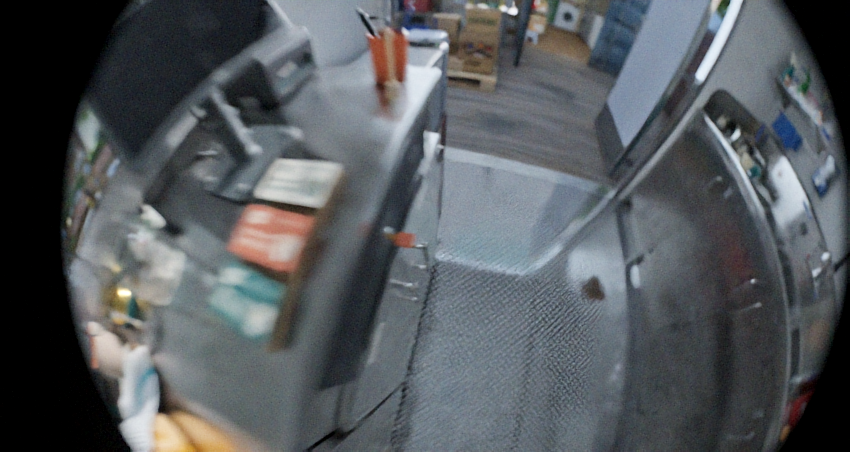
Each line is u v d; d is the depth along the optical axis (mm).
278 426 109
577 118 1983
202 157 252
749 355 268
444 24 1894
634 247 1288
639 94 1164
